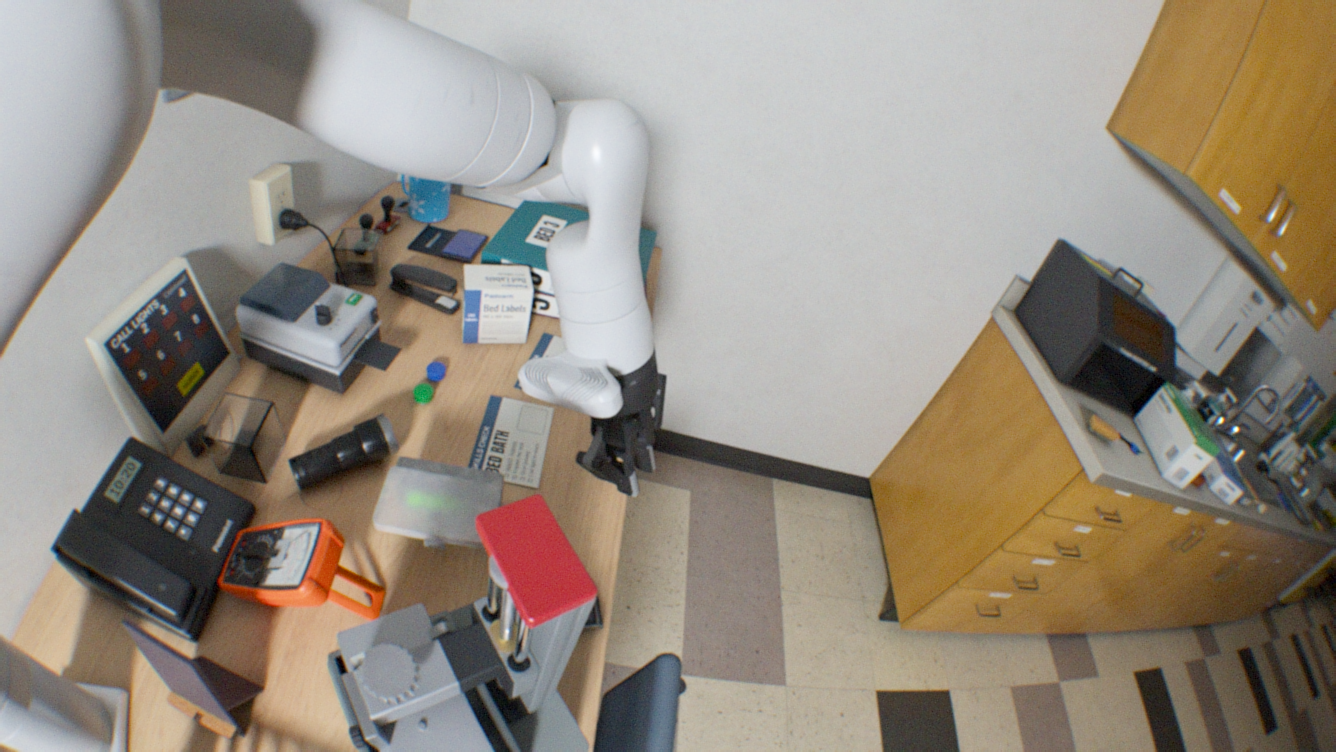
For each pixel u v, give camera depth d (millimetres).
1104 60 852
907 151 1097
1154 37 760
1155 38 758
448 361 812
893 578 1497
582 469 736
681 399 1647
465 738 273
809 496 1823
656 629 1318
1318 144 534
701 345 1509
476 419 745
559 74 1057
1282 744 1143
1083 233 1147
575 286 372
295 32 145
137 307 459
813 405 1623
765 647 1351
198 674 280
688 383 1603
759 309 1416
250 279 745
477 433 728
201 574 425
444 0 946
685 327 1473
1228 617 1650
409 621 319
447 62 193
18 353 295
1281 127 557
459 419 736
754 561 1562
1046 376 1077
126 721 288
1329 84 438
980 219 1176
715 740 1122
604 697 620
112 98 71
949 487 1367
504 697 371
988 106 994
